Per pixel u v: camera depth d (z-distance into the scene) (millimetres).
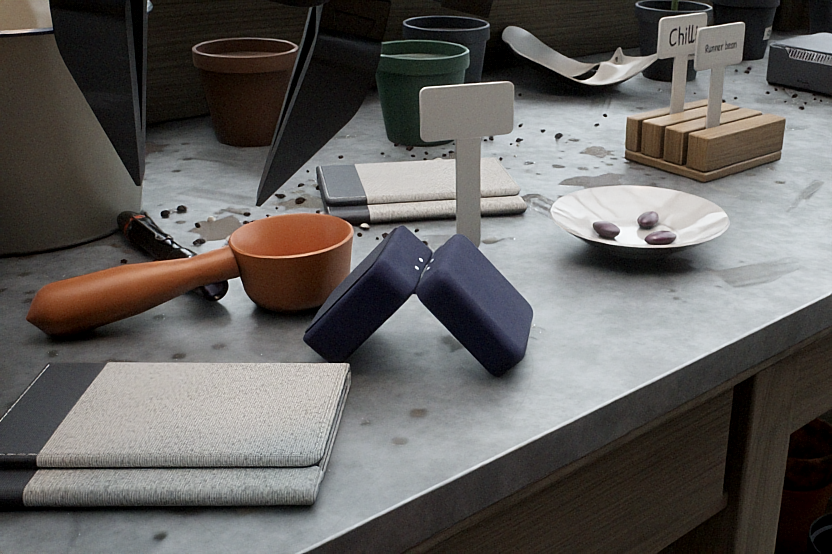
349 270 535
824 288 586
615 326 529
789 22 1395
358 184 679
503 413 445
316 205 679
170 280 500
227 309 529
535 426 436
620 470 545
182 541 357
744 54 1193
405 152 800
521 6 1090
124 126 321
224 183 714
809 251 638
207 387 427
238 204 676
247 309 530
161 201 676
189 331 505
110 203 608
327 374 442
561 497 514
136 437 391
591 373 482
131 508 373
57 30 288
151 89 834
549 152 816
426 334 512
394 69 783
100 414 405
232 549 355
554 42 1140
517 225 660
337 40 307
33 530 360
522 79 1057
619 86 1045
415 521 391
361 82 313
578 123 903
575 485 520
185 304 533
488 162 737
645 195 674
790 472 1396
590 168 781
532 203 701
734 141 768
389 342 503
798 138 886
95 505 370
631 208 667
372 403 448
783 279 595
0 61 529
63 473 377
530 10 1101
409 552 396
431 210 659
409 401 451
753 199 728
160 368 441
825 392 709
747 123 787
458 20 964
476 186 597
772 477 667
